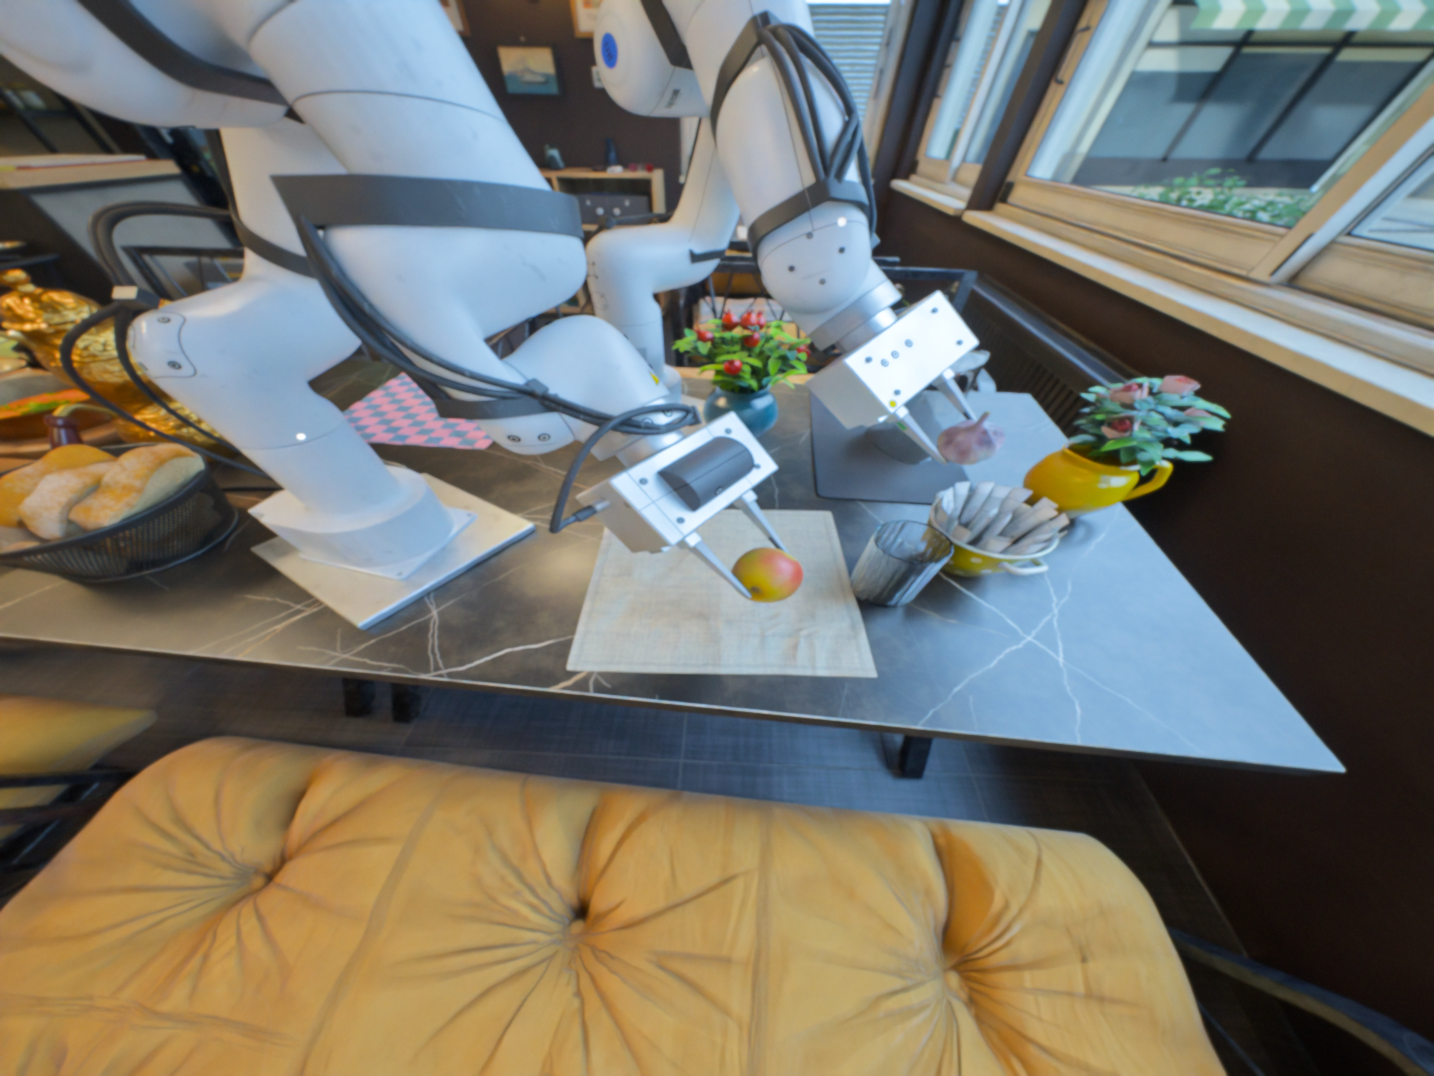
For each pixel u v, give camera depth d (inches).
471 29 87.35
